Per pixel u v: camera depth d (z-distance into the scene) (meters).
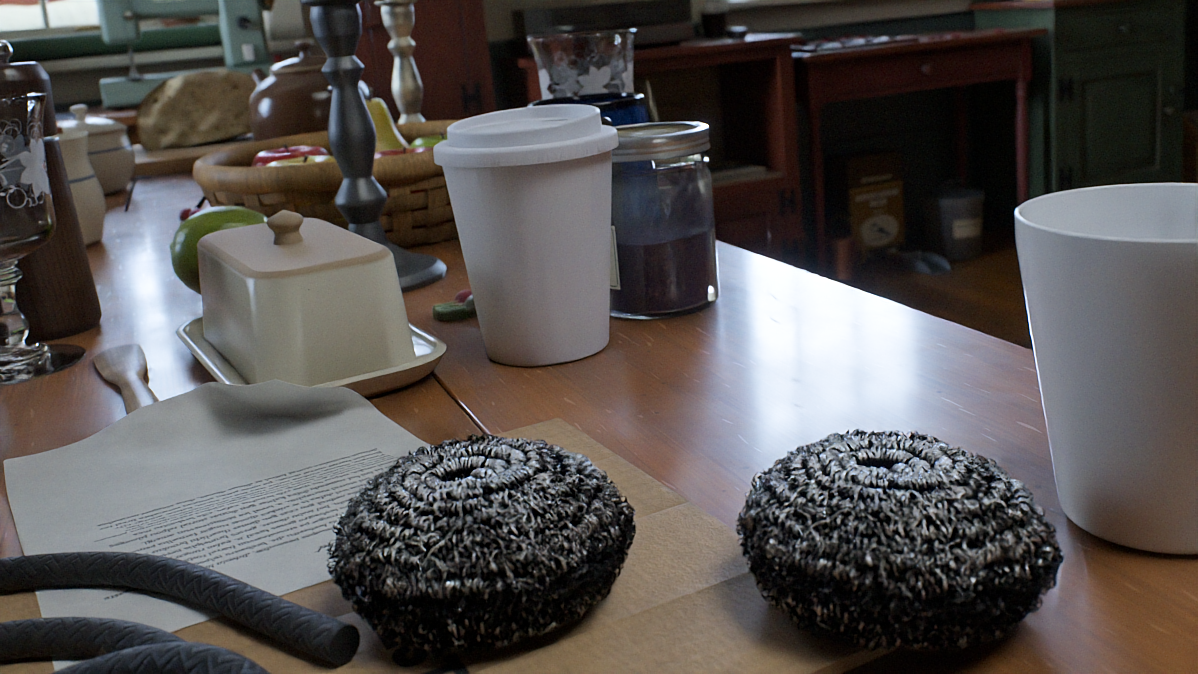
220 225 0.728
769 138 3.362
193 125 1.558
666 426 0.476
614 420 0.488
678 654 0.305
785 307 0.635
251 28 2.785
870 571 0.288
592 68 0.842
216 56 2.969
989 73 3.550
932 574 0.284
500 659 0.309
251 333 0.537
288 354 0.530
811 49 3.298
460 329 0.646
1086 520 0.354
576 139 0.544
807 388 0.507
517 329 0.562
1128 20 3.742
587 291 0.566
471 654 0.313
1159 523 0.336
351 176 0.756
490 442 0.353
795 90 3.390
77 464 0.487
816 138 3.341
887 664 0.299
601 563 0.316
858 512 0.294
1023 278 0.355
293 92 1.301
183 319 0.721
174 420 0.515
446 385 0.552
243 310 0.545
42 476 0.477
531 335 0.562
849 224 3.711
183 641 0.312
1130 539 0.343
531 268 0.551
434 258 0.791
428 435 0.489
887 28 3.859
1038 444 0.428
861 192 3.701
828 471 0.316
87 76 2.904
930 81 3.466
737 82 3.486
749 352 0.563
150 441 0.501
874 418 0.466
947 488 0.304
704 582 0.340
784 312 0.626
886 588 0.283
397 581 0.305
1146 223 0.387
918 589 0.286
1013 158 3.891
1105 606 0.318
